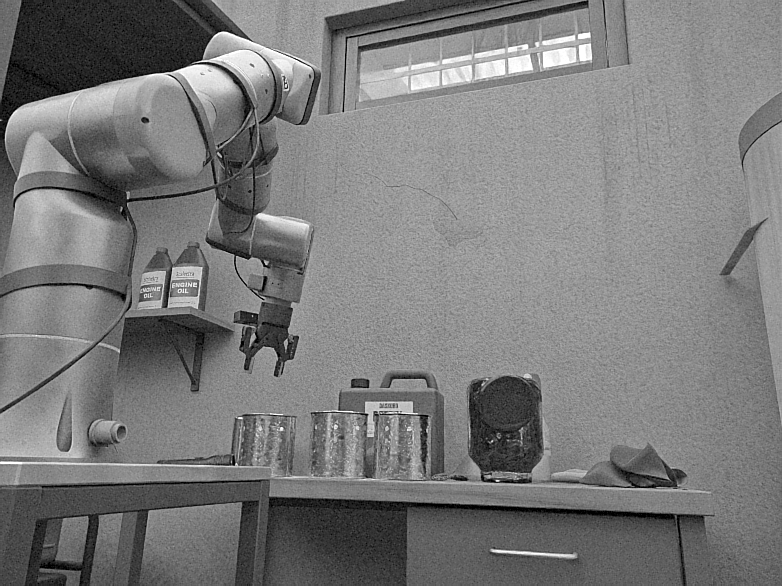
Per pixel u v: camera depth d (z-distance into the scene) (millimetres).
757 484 1400
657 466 1092
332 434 1190
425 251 1801
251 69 886
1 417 592
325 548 1658
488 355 1662
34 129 695
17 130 705
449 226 1796
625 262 1618
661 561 966
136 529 1256
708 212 1589
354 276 1850
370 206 1898
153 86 666
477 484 1052
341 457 1179
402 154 1912
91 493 484
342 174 1960
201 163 732
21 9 1760
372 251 1854
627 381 1539
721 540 1393
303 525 1693
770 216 1186
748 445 1425
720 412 1460
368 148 1956
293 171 2021
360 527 1644
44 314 625
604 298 1610
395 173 1902
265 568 1694
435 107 1921
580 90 1787
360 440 1208
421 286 1775
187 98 716
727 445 1438
